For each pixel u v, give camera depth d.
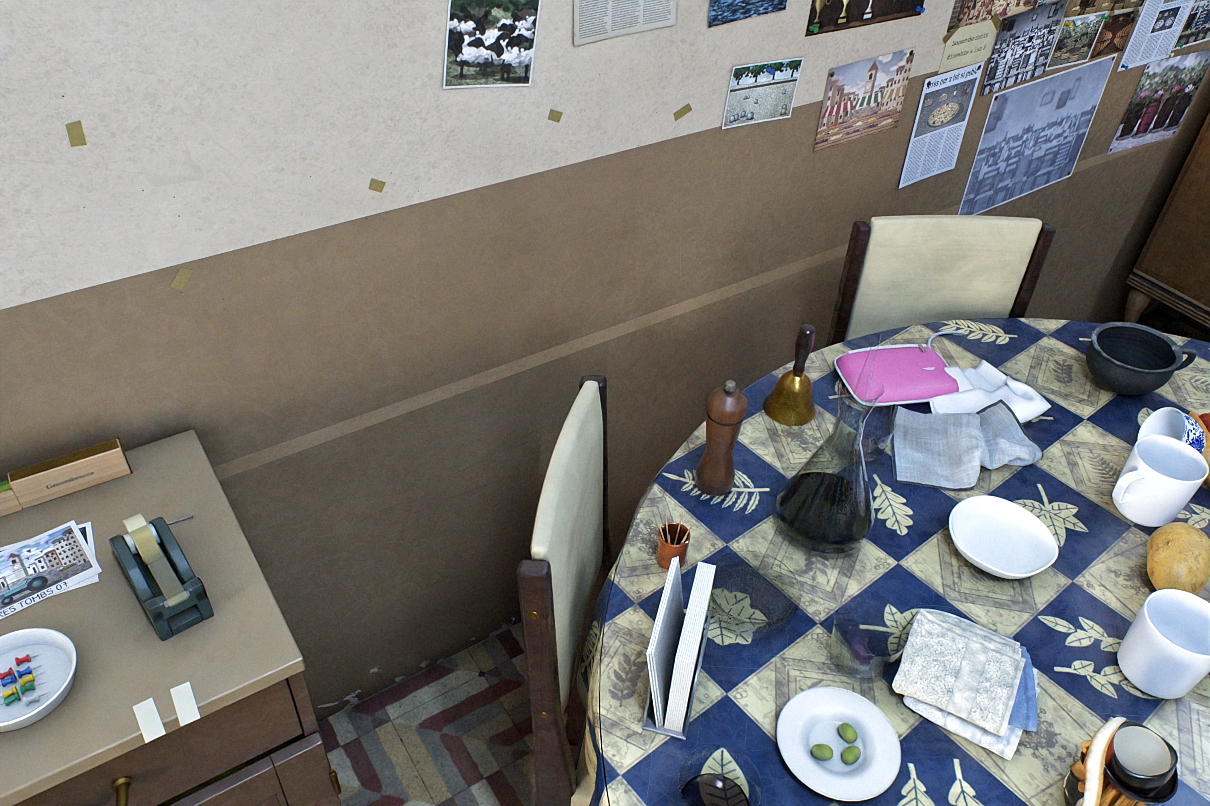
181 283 1.146
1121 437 1.400
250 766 1.105
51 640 0.987
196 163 1.074
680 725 0.991
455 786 1.725
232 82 1.045
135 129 1.017
